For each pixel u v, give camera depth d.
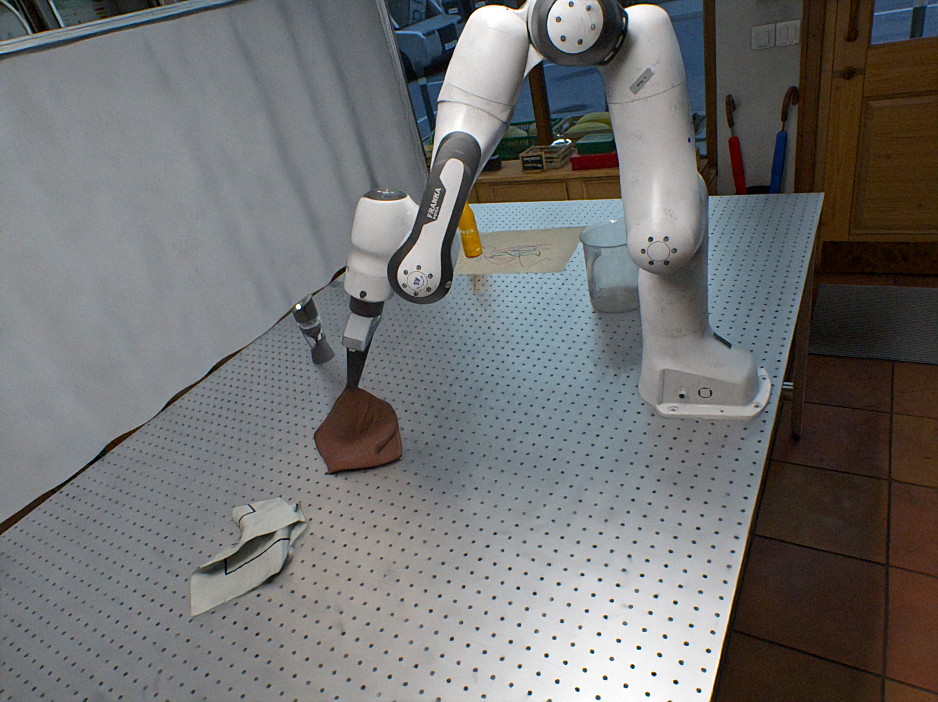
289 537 1.028
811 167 2.705
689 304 0.993
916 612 1.545
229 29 1.574
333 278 2.215
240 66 1.611
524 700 0.727
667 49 0.816
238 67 1.607
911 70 2.361
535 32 0.778
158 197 1.463
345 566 0.961
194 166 1.524
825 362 2.409
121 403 1.432
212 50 1.546
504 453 1.096
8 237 1.210
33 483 1.304
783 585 1.686
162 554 1.079
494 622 0.821
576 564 0.868
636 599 0.802
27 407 1.269
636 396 1.145
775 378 1.098
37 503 2.832
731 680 1.512
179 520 1.145
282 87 1.749
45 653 0.951
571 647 0.768
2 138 1.187
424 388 1.328
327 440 1.227
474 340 1.449
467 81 0.845
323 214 1.939
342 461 1.155
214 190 1.583
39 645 0.967
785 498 1.922
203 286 1.588
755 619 1.625
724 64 2.660
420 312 1.634
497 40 0.819
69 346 1.332
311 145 1.853
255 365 1.596
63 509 1.258
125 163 1.397
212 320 1.627
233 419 1.401
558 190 2.770
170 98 1.460
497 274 1.721
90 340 1.354
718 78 2.701
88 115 1.321
